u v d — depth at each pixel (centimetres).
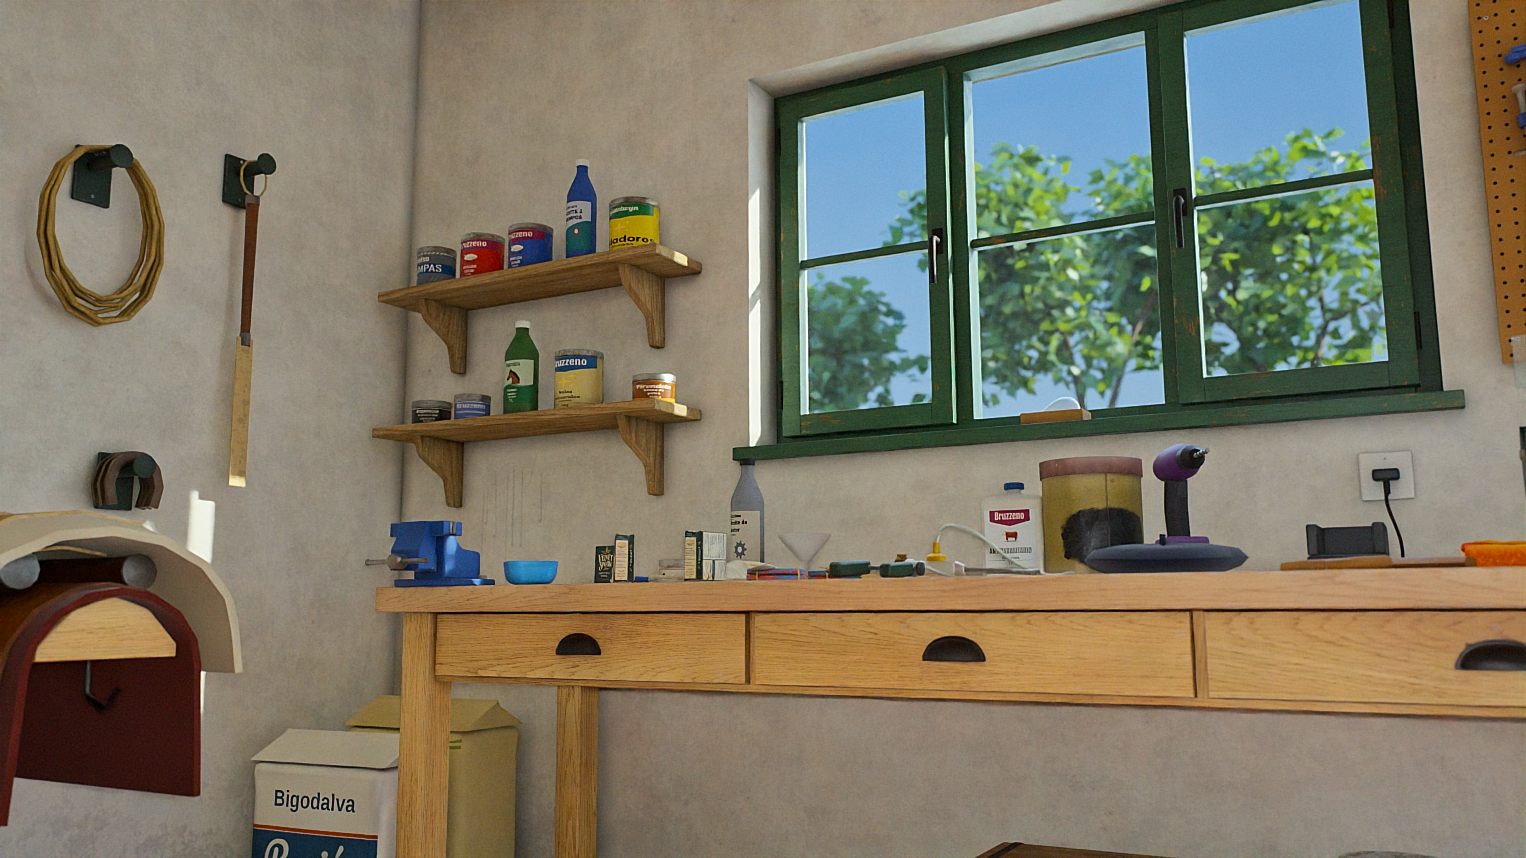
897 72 287.9
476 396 306.3
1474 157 214.5
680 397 291.2
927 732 250.7
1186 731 226.2
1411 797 207.2
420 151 345.3
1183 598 167.8
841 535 265.8
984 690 185.7
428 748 238.8
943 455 256.5
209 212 286.0
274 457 296.8
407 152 344.2
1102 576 173.6
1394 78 234.5
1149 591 170.1
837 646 198.6
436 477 326.8
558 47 324.4
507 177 327.6
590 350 290.4
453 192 336.9
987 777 243.4
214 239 286.6
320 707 303.2
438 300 317.1
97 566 193.8
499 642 233.4
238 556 285.8
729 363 285.5
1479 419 209.2
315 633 303.6
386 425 329.5
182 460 274.9
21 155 248.2
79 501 253.3
